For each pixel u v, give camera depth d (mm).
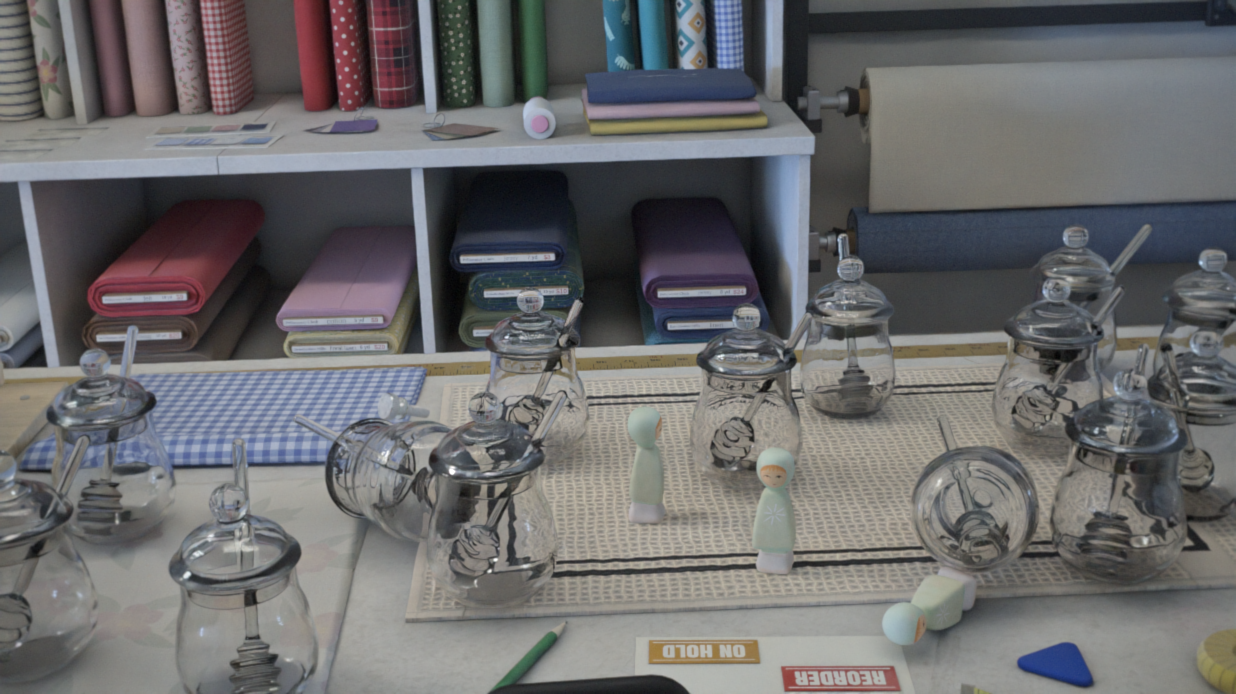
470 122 2547
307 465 1152
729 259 2536
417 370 1342
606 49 2733
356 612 928
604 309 2853
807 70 2901
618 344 2654
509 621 913
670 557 981
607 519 1038
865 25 2907
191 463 1149
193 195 2972
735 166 2992
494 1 2619
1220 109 2724
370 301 2492
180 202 2935
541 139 2385
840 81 2982
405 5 2662
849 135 3019
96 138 2499
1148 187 2768
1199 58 2746
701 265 2502
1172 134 2737
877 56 2968
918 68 2728
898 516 1030
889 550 982
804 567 963
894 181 2748
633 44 2904
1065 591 924
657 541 1004
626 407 1242
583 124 2501
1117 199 2775
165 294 2418
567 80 2923
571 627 904
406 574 975
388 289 2556
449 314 2761
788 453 937
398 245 2834
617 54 2671
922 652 865
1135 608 907
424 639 895
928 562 965
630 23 2667
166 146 2407
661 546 997
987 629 888
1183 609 904
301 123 2582
